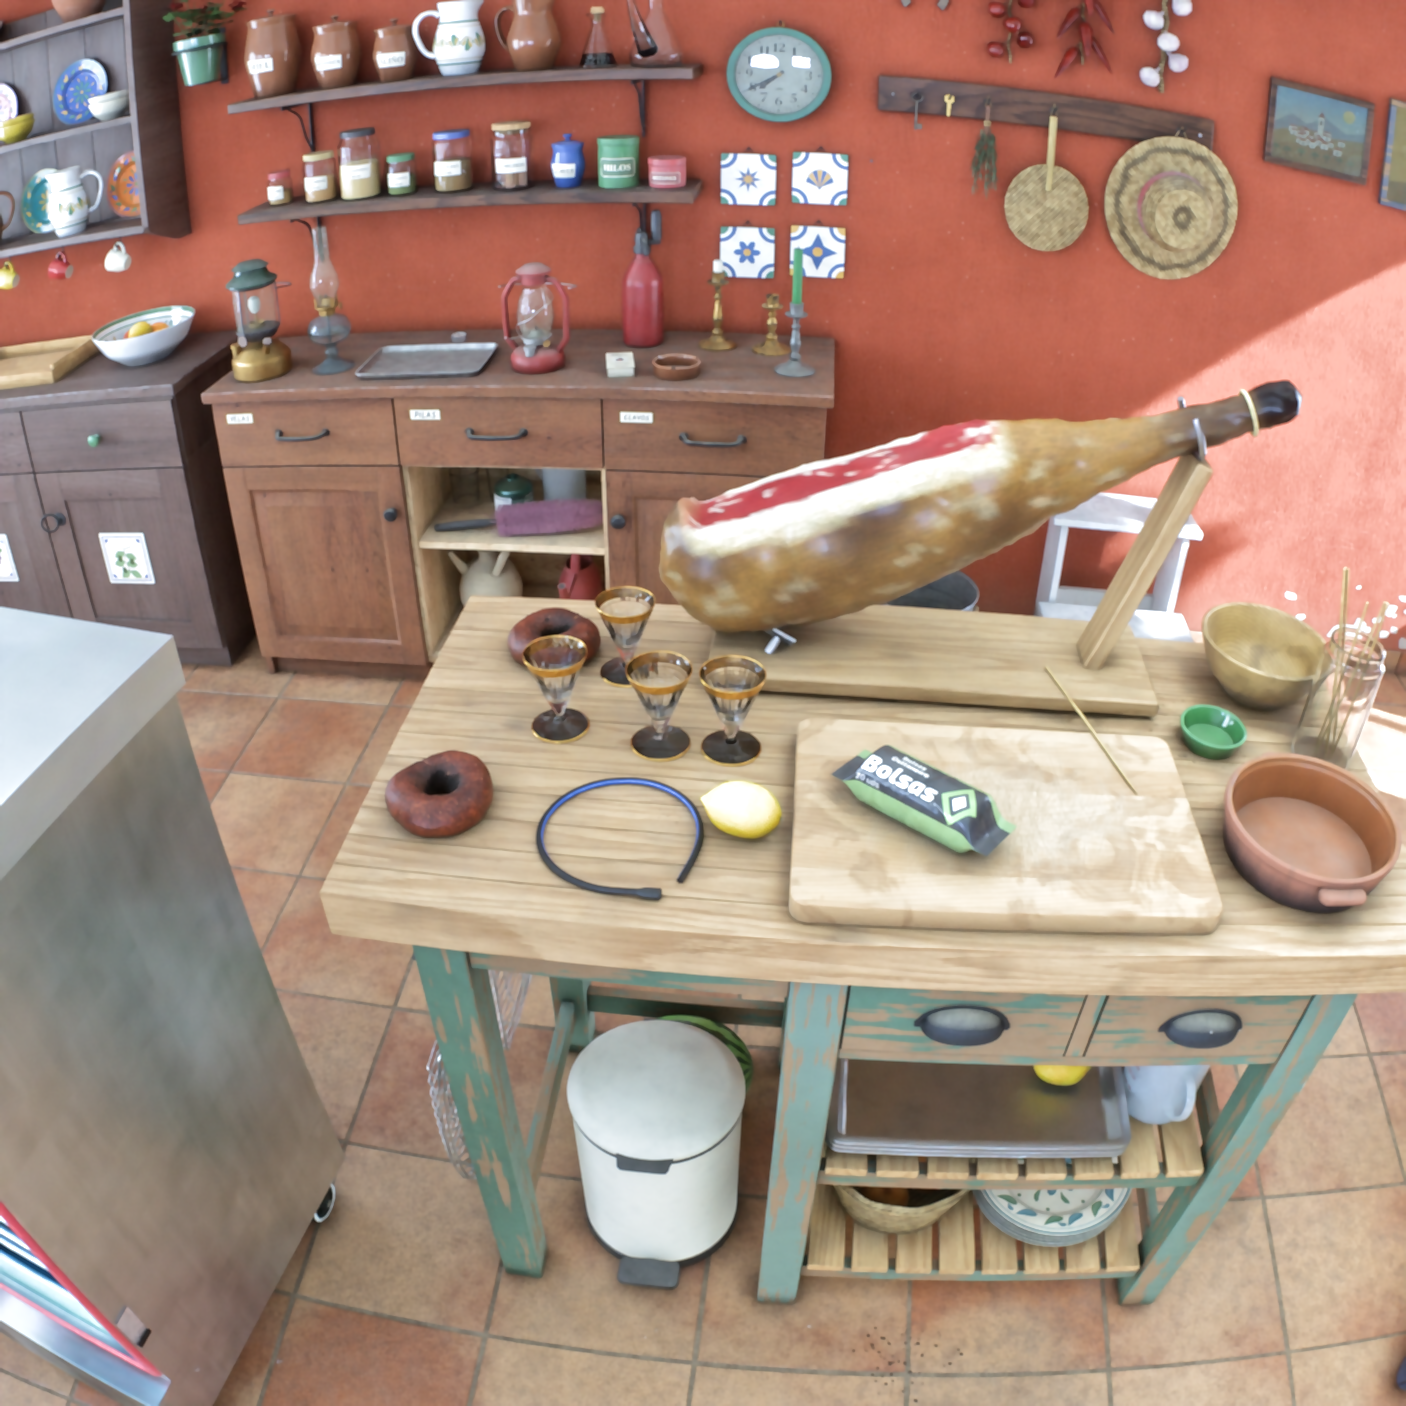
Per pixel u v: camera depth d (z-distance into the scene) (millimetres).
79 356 2725
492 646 1488
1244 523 2894
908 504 1263
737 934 1078
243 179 2621
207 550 2844
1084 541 2997
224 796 2618
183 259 2764
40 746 975
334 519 2721
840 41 2310
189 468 2696
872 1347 1543
